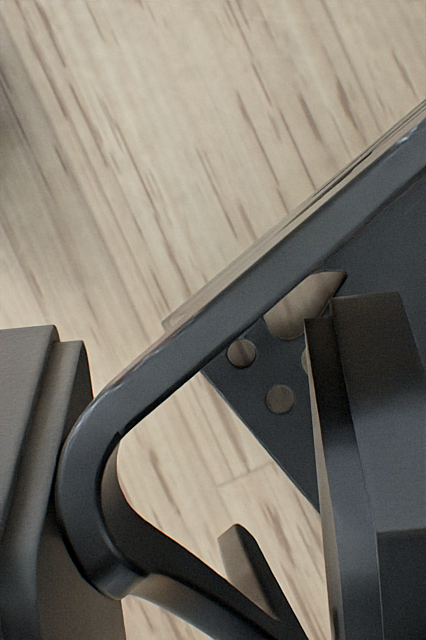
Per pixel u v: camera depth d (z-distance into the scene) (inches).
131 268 9.18
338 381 4.23
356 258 9.03
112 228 9.16
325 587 9.32
